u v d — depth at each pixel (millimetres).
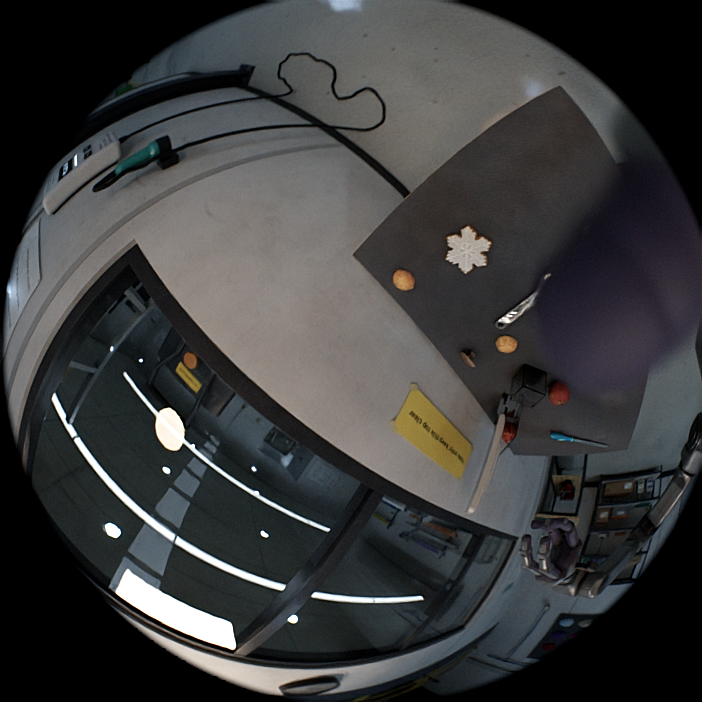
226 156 427
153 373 521
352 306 557
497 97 309
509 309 393
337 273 556
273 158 526
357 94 548
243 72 383
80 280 164
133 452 1205
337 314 527
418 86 422
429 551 2894
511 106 311
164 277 313
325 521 4174
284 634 423
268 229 472
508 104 311
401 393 579
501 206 260
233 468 3612
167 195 314
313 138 667
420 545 3055
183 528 970
